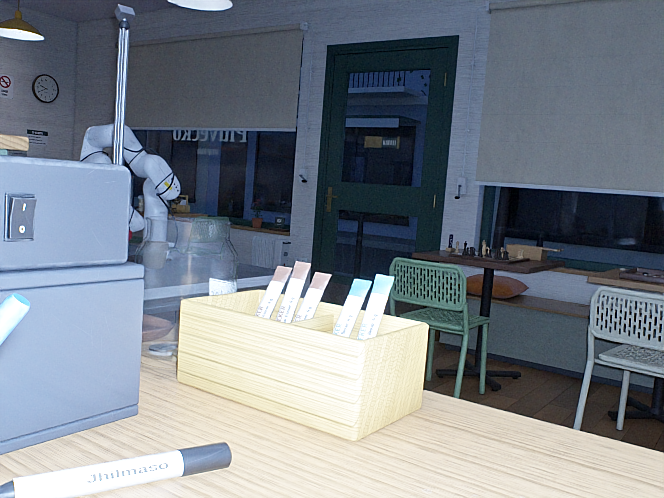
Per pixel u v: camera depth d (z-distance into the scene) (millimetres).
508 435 469
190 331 522
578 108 4404
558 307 4242
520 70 4627
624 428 3217
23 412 381
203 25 6509
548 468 415
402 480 383
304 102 5807
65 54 7651
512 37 4653
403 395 484
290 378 464
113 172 419
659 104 4113
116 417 438
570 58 4423
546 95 4526
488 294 3865
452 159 5000
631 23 4193
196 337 518
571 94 4427
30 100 7367
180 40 6616
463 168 4914
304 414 457
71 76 7750
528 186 4609
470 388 3715
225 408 482
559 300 4559
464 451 434
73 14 7351
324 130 5680
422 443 442
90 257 412
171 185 2546
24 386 380
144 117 7017
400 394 480
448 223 5040
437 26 5031
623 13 4218
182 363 529
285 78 5871
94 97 7594
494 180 4766
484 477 395
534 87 4573
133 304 438
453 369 3929
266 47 5991
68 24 7634
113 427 429
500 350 4355
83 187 402
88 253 411
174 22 6754
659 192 4121
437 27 5031
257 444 420
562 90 4461
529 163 4611
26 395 381
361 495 360
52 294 388
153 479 353
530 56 4583
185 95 6634
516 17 4632
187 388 520
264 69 6013
